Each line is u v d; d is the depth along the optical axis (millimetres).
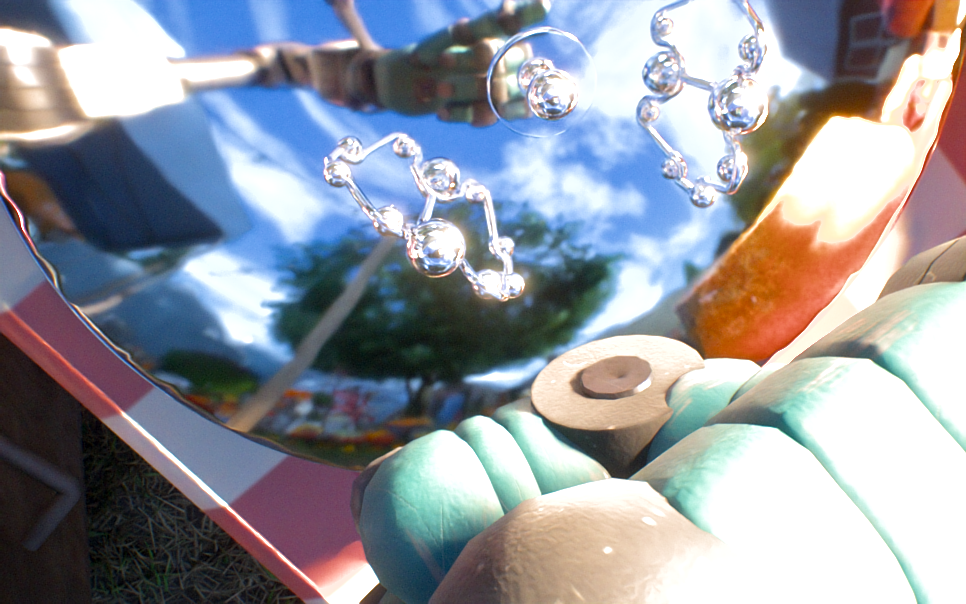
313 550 325
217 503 319
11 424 941
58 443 1014
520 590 87
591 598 85
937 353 94
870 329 98
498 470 133
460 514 131
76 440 1097
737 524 89
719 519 89
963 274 102
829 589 89
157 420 309
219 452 314
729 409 99
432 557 131
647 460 134
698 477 91
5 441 790
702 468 92
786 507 90
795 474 90
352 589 330
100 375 304
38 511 901
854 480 91
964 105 317
